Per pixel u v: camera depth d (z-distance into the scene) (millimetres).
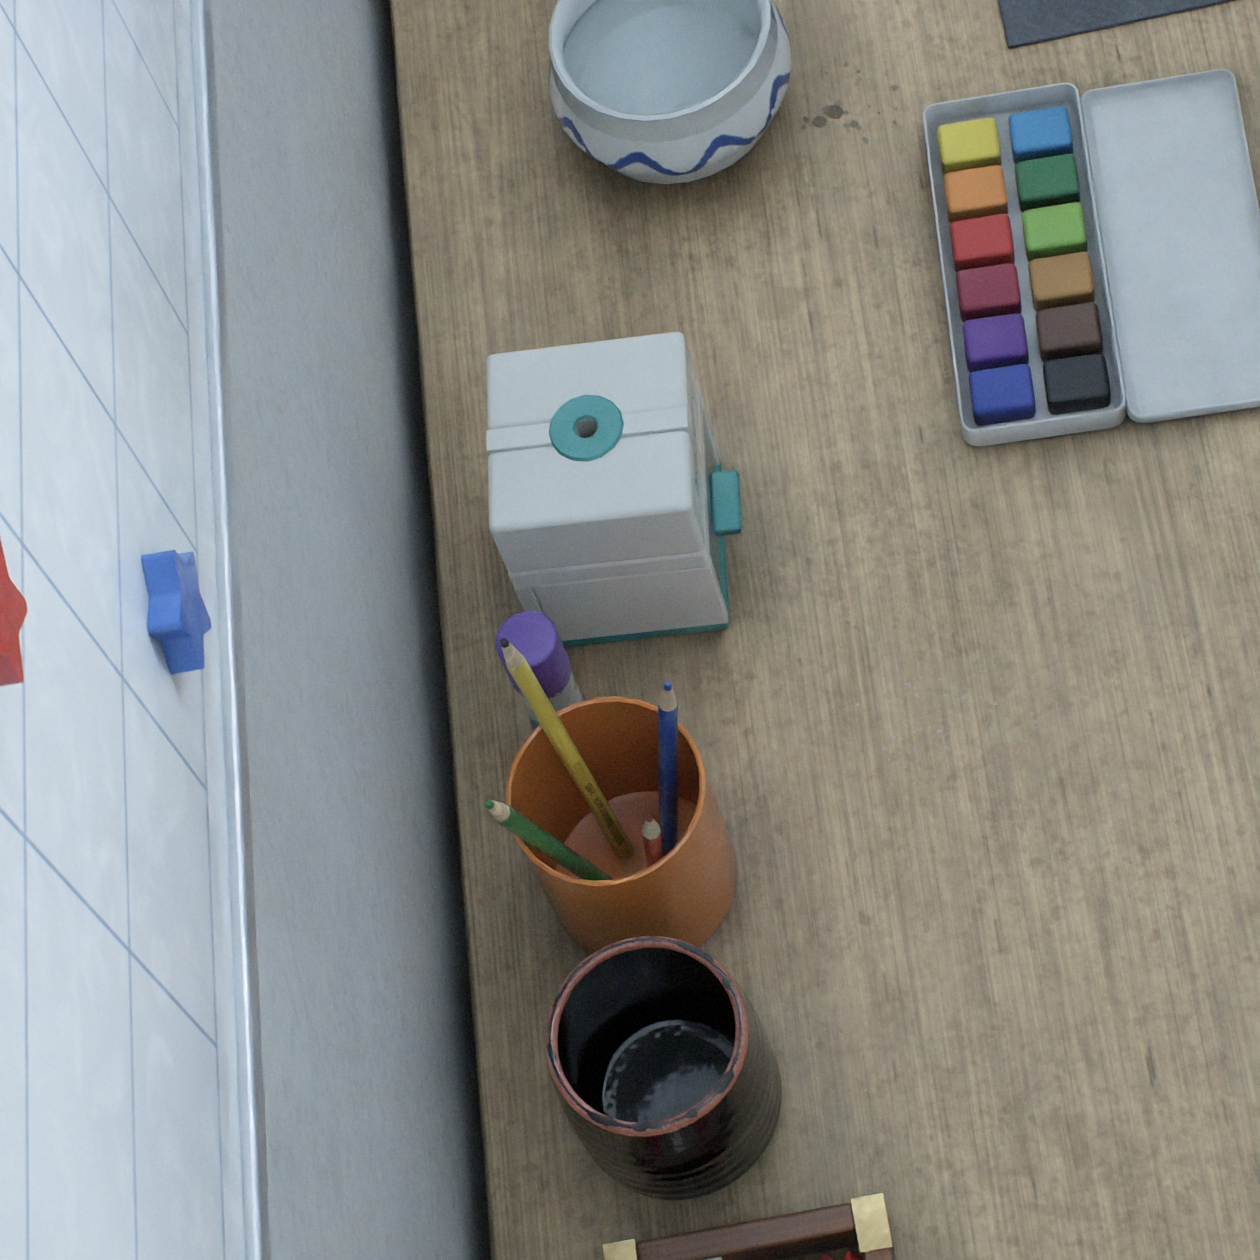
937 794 1182
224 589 882
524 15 1387
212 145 958
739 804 1195
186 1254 738
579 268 1320
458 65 1381
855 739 1198
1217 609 1195
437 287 1329
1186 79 1300
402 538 1272
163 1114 738
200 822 818
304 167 1193
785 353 1283
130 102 877
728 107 1282
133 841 751
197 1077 773
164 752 794
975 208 1282
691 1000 1136
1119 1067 1121
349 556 1150
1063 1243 1097
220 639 875
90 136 826
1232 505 1214
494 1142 1152
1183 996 1129
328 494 1130
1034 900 1156
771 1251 1100
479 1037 1172
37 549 712
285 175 1152
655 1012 1144
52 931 675
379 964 1079
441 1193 1122
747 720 1210
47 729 696
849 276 1294
